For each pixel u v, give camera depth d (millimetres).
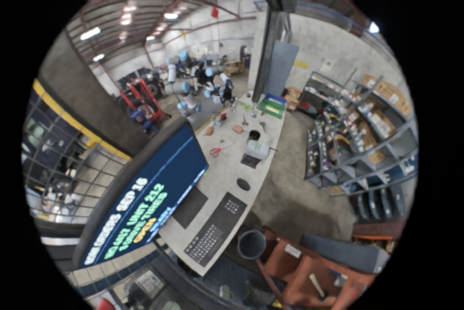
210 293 183
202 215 420
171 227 379
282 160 1625
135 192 133
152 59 11210
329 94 1659
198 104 657
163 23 5421
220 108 937
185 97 521
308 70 1663
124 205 114
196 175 362
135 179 125
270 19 263
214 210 416
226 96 606
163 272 252
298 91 2114
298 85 2241
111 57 5421
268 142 651
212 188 498
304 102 2364
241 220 397
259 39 1777
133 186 125
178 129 172
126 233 128
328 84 1493
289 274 383
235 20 4697
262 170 538
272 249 796
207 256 294
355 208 729
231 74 4831
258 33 1621
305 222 968
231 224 379
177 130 171
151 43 8809
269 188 1367
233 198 446
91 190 1276
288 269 419
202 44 8663
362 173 455
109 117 78
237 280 552
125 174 115
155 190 185
